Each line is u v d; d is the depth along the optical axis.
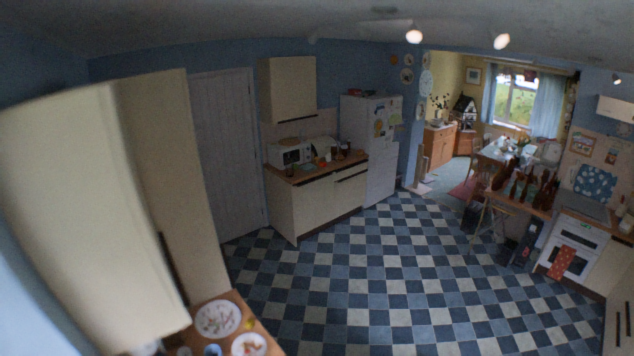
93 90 0.399
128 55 1.945
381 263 2.951
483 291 2.407
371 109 3.318
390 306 2.388
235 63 2.651
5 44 0.403
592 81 1.916
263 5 1.005
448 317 2.186
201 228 1.270
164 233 1.146
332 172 3.225
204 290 1.391
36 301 0.352
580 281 2.028
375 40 3.578
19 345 0.321
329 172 3.202
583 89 2.023
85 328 0.496
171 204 1.131
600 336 1.560
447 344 1.925
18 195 0.344
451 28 1.530
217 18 1.198
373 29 2.072
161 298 0.633
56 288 0.431
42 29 0.562
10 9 0.340
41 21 0.490
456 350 1.855
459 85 5.829
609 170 1.976
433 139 4.814
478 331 1.985
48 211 0.395
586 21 0.590
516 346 1.752
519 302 2.182
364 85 3.964
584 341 1.577
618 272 1.675
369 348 1.986
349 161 3.325
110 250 0.510
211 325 1.261
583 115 2.100
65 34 0.725
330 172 3.202
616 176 1.911
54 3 0.410
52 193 0.394
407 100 4.044
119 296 0.548
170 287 0.645
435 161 5.139
